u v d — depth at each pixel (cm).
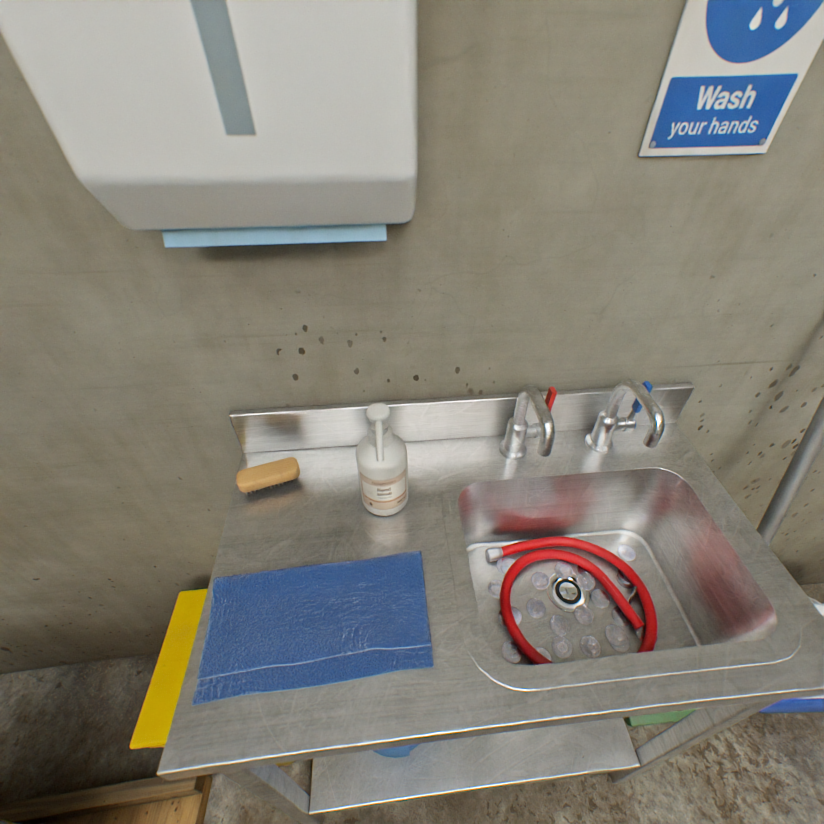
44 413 68.4
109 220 51.1
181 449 76.7
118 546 93.6
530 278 62.0
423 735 47.4
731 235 60.9
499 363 71.6
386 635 53.8
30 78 32.6
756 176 55.9
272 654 51.9
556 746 98.8
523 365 72.4
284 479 69.9
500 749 98.2
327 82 34.2
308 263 57.1
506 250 58.8
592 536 85.7
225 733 47.3
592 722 102.2
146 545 94.5
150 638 124.3
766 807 109.4
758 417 88.0
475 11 42.4
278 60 33.1
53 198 49.1
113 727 118.8
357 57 33.4
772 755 116.7
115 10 30.6
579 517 82.6
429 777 94.5
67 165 47.2
